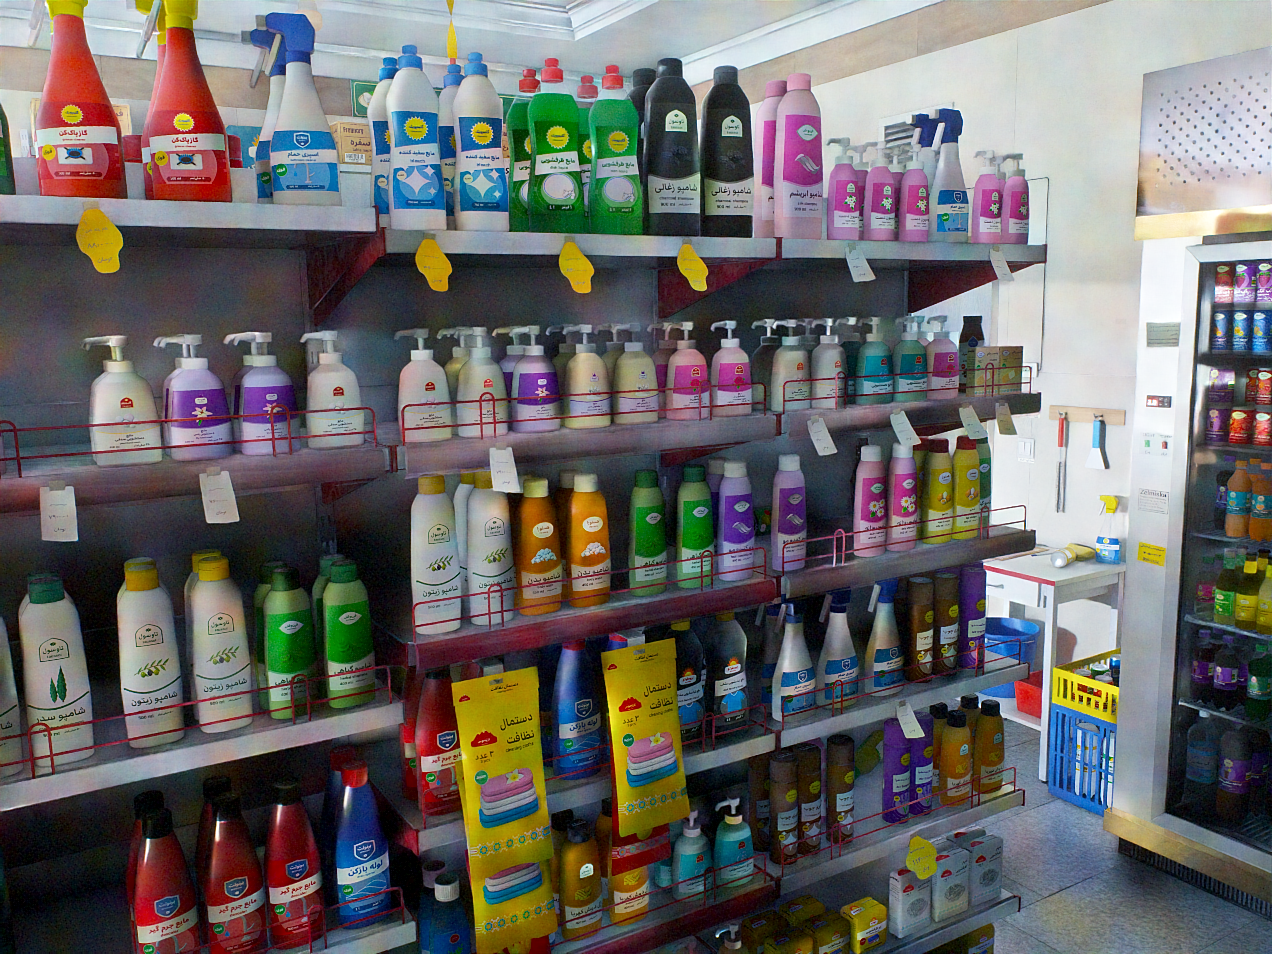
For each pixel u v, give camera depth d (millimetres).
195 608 1527
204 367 1492
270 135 1582
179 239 1613
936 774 2471
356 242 1643
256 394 1522
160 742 1513
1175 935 3071
